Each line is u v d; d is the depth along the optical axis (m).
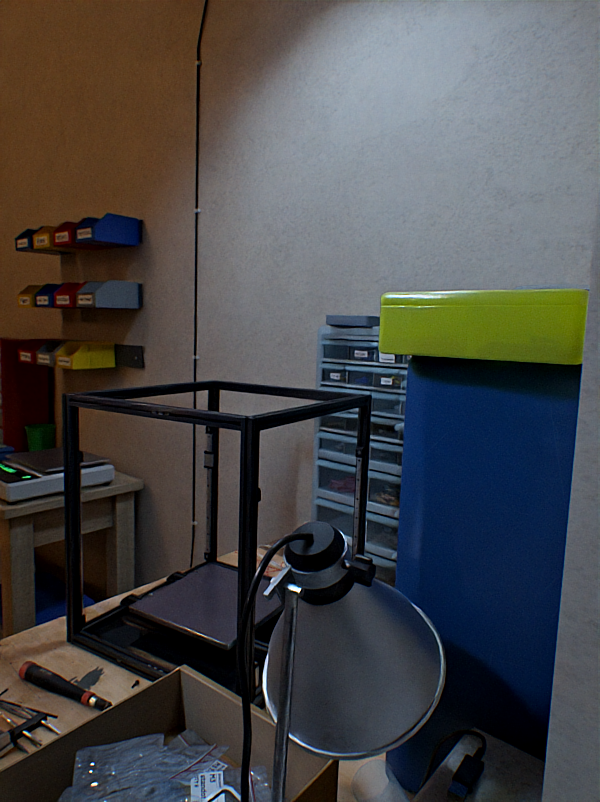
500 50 0.942
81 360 1.656
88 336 1.853
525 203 0.934
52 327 2.006
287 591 0.359
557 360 0.389
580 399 0.341
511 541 0.463
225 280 1.412
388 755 0.551
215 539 1.031
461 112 0.993
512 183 0.945
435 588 0.508
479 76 0.968
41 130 1.956
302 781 0.517
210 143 1.412
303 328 1.260
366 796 0.540
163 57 1.506
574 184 0.884
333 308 1.203
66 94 1.834
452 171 1.011
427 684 0.393
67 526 0.762
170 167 1.520
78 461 0.757
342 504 1.122
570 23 0.872
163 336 1.593
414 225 1.067
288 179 1.257
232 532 1.463
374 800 0.536
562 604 0.356
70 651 0.762
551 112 0.898
